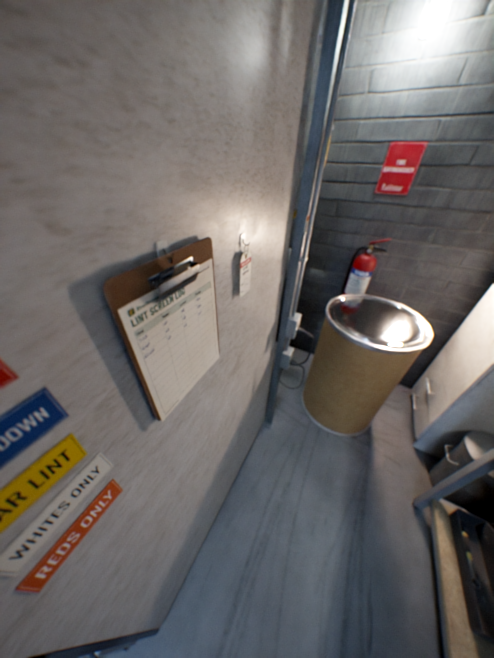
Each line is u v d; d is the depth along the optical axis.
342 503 1.356
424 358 1.826
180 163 0.325
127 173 0.264
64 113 0.200
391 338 1.199
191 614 1.023
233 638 0.973
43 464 0.281
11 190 0.186
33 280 0.217
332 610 1.036
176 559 0.879
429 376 1.687
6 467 0.246
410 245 1.476
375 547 1.205
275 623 1.006
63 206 0.220
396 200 1.389
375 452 1.593
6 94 0.168
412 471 1.499
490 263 1.336
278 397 1.947
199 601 1.053
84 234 0.244
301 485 1.428
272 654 0.943
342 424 1.610
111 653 0.663
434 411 1.460
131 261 0.304
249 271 0.621
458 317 1.560
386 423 1.767
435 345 1.734
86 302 0.268
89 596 0.453
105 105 0.225
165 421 0.502
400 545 1.212
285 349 1.262
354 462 1.539
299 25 0.488
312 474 1.478
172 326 0.399
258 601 1.055
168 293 0.351
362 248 1.528
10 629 0.314
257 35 0.384
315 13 0.532
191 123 0.321
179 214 0.353
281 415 1.812
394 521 1.292
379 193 1.411
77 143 0.214
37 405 0.253
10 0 0.157
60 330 0.252
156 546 0.670
